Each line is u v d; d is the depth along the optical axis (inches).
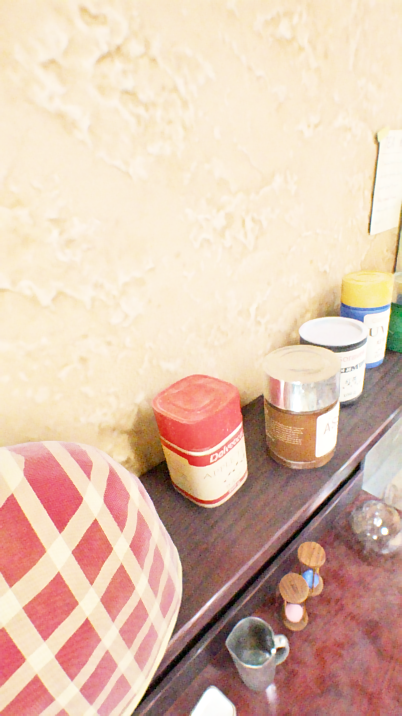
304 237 19.08
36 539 7.16
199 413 12.51
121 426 14.92
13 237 10.15
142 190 12.26
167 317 14.72
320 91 16.42
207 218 14.47
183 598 11.32
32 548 7.04
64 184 10.59
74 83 9.94
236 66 13.14
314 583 27.14
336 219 20.53
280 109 15.18
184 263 14.43
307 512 13.96
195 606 11.06
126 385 14.43
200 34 11.87
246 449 16.93
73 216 11.04
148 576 9.22
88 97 10.28
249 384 19.95
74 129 10.30
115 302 12.95
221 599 11.43
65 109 9.99
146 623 9.07
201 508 14.31
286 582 24.93
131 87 10.96
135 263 12.98
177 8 11.13
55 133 10.02
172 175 12.83
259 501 14.22
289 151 16.32
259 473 15.51
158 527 10.44
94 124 10.60
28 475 8.06
